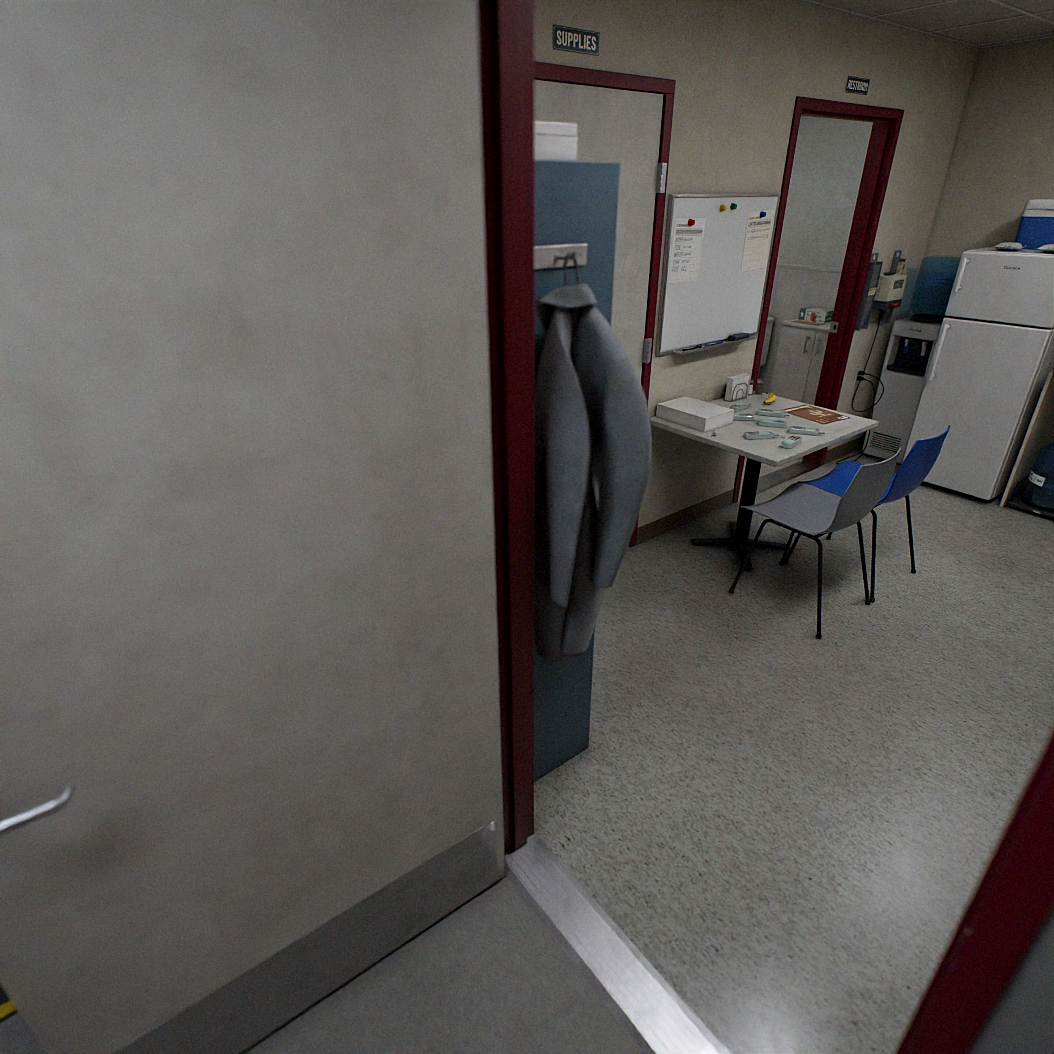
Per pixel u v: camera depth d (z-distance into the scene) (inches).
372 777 55.19
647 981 63.76
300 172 35.07
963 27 136.12
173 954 49.78
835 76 127.44
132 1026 50.06
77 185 29.98
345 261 38.14
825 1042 59.42
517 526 56.97
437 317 42.90
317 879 55.88
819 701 98.74
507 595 60.07
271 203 34.80
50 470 33.46
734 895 71.66
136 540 37.13
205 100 31.56
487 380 47.05
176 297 33.86
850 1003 62.24
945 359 157.18
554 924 68.70
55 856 41.36
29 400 31.88
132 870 44.98
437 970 64.91
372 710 52.38
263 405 38.45
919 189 162.27
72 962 44.93
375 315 40.40
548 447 58.08
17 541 33.78
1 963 41.94
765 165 124.36
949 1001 31.55
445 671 55.60
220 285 34.83
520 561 58.82
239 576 41.54
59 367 32.08
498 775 65.50
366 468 43.97
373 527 46.03
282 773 49.43
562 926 68.51
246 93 32.40
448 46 37.10
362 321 40.06
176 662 41.23
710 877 73.53
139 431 35.16
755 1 108.30
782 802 82.49
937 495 165.17
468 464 48.85
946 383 158.47
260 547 41.64
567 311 56.11
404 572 49.11
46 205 29.61
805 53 120.00
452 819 63.77
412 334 42.31
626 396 57.34
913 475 115.04
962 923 32.37
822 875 73.74
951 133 161.87
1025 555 137.94
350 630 48.18
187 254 33.44
